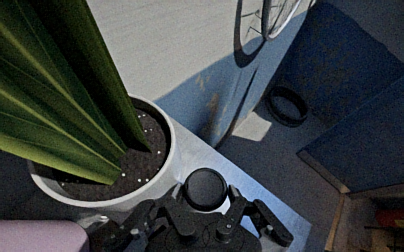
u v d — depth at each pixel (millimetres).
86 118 78
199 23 267
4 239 85
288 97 1776
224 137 1197
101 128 91
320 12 1069
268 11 338
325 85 1466
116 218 215
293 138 1575
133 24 181
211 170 162
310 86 1563
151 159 135
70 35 54
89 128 84
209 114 618
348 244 1325
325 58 1289
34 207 192
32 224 112
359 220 1454
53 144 63
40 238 108
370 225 1475
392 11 852
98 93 79
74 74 61
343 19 1024
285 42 867
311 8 844
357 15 965
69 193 112
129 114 92
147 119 148
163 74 281
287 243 82
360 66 1181
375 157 998
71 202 97
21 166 173
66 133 67
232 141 1357
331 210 1397
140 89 259
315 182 1456
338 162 1238
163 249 71
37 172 99
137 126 100
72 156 75
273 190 1300
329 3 1001
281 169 1396
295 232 281
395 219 1350
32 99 52
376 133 884
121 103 85
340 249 1285
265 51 678
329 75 1376
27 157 56
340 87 1397
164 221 231
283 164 1422
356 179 1242
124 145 122
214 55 376
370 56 1093
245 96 918
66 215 200
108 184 115
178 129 289
